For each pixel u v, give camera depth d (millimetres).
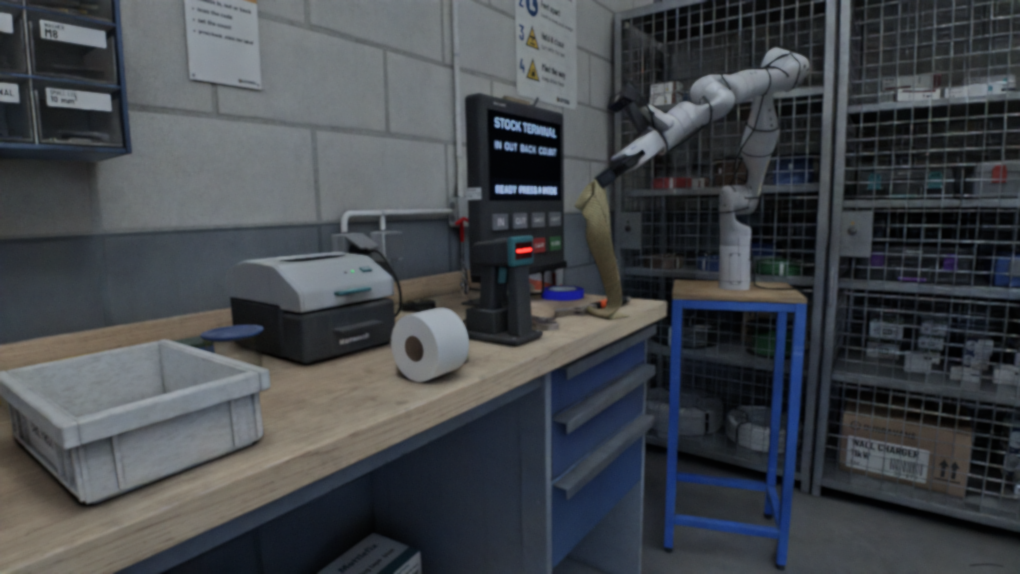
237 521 557
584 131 2238
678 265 2435
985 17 1992
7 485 485
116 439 458
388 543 1178
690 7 2223
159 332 977
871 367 2073
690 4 2103
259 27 1107
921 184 1843
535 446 1053
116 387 657
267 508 584
